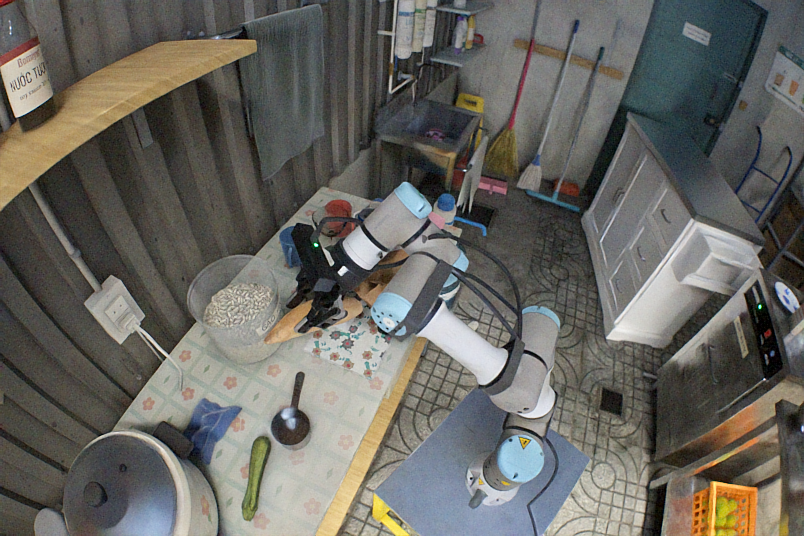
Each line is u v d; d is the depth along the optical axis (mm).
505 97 2604
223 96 726
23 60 212
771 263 2020
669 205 1471
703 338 1340
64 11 305
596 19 1913
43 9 258
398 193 528
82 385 595
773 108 1619
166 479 452
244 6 660
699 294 1544
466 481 757
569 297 2094
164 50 444
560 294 2104
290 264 962
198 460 648
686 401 1307
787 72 1370
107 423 683
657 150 1578
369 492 1335
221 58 409
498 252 2298
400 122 1629
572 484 762
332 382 801
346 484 1175
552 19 2044
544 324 557
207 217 853
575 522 1267
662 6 1643
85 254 544
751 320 1016
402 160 1669
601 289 2087
